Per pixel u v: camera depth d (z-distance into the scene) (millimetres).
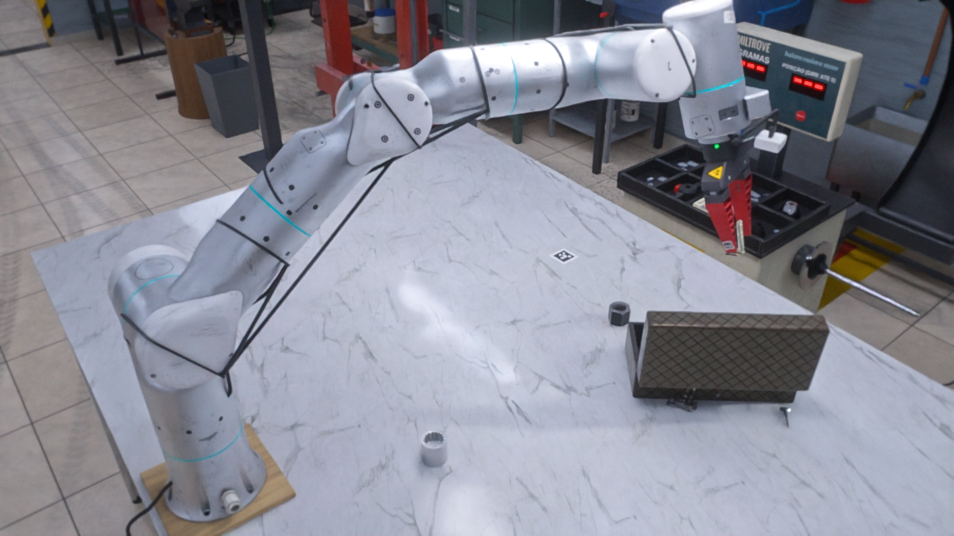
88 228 3688
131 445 1338
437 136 1089
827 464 1296
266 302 999
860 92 3426
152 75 5440
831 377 1476
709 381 1343
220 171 4183
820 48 2057
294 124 4706
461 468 1293
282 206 969
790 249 2109
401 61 2789
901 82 3270
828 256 2169
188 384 985
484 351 1545
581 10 4367
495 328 1607
